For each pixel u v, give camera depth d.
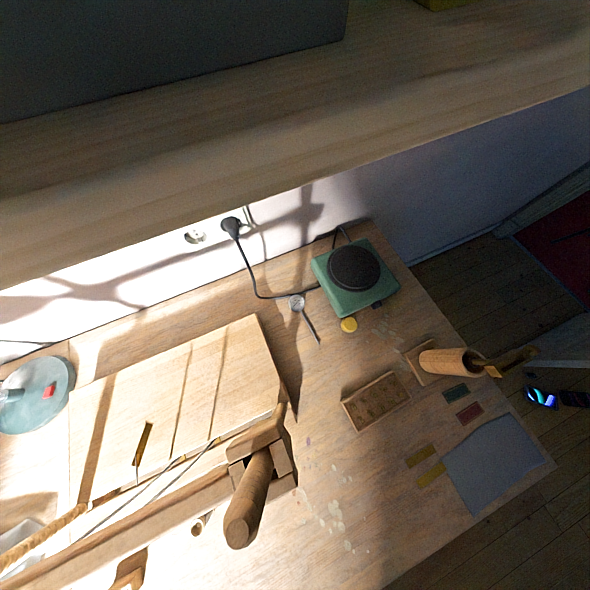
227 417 0.366
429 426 0.391
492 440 0.379
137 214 0.052
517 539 0.933
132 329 0.477
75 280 0.338
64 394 0.412
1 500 0.363
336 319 0.475
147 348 0.459
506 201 1.062
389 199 0.537
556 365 0.942
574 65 0.072
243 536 0.104
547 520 0.955
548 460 0.367
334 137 0.057
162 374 0.396
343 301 0.434
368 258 0.458
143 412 0.372
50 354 0.459
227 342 0.417
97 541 0.153
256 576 0.320
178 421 0.366
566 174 1.093
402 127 0.064
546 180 1.029
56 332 0.439
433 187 0.582
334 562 0.324
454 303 1.368
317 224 0.497
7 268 0.051
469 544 0.931
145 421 0.367
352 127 0.056
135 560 0.330
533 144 0.608
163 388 0.387
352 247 0.470
